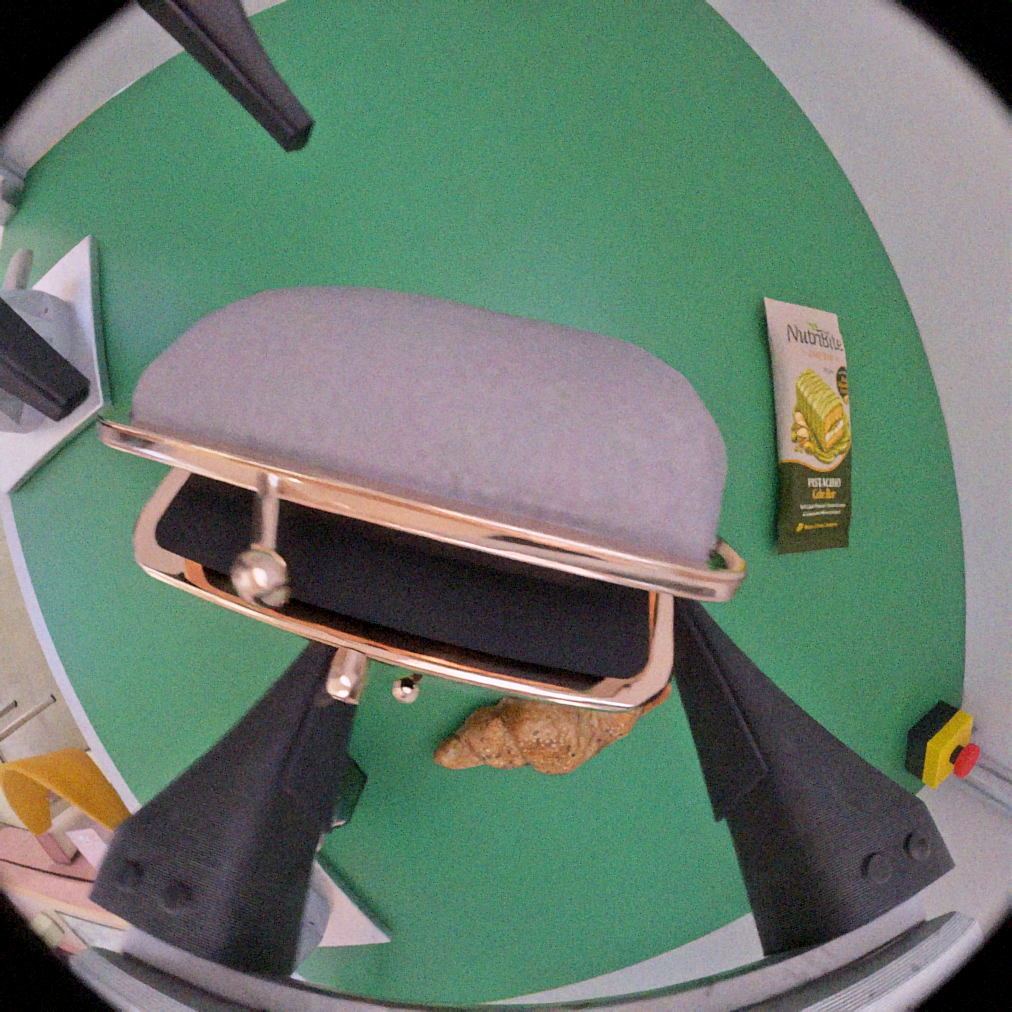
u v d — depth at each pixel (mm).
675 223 265
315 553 79
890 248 275
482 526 53
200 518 78
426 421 58
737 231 269
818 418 257
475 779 280
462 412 59
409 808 278
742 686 63
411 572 81
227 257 243
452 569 83
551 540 53
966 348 241
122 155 219
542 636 78
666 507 59
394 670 271
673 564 54
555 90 250
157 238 234
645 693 73
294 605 71
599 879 296
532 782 284
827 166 271
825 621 294
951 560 307
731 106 261
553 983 308
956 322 241
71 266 213
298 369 58
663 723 288
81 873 798
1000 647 266
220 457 52
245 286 246
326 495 52
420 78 241
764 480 282
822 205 273
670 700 287
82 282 216
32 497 237
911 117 167
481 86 246
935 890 201
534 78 248
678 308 269
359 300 70
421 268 255
